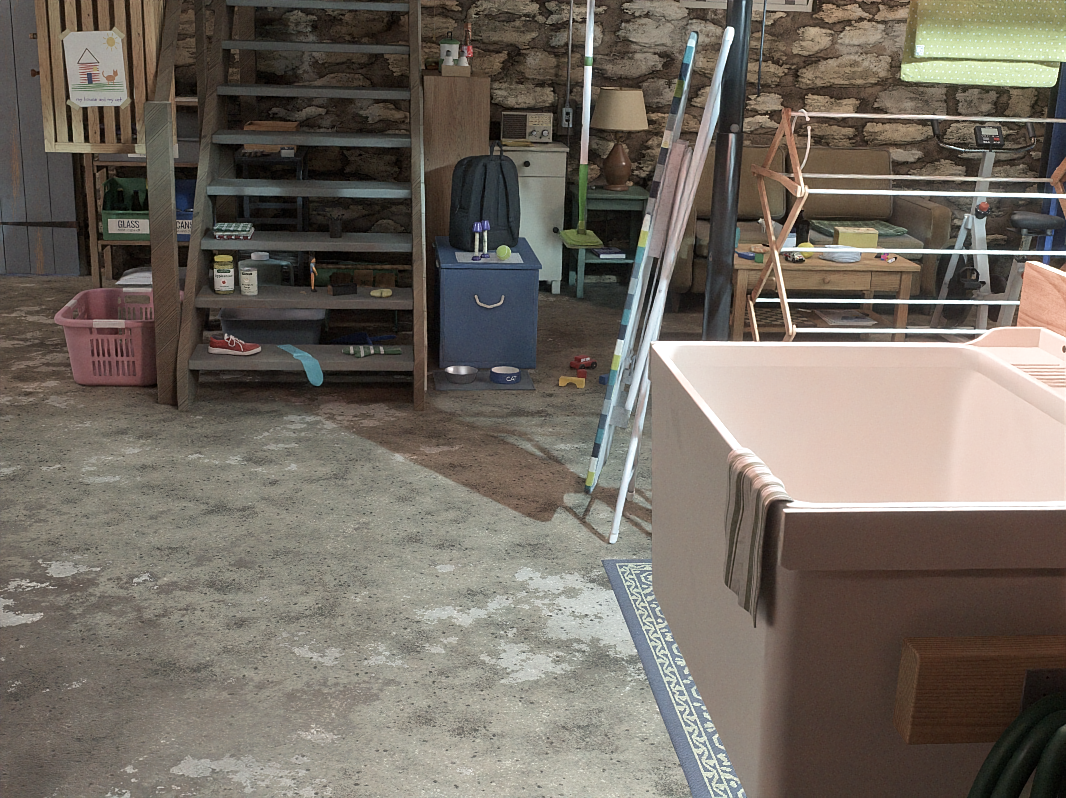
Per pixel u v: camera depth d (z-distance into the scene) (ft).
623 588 11.975
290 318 20.874
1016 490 5.364
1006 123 25.801
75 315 21.648
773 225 23.322
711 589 4.704
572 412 17.282
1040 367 5.484
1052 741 3.632
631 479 13.984
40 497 13.732
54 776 8.825
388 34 24.125
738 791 8.885
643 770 9.127
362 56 24.142
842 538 3.814
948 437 5.890
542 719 9.743
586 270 25.720
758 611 4.074
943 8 12.868
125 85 16.789
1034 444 5.239
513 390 18.197
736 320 20.034
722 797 8.809
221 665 10.377
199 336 17.745
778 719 4.053
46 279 24.330
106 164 22.827
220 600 11.505
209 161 18.727
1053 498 5.075
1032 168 26.121
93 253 23.232
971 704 3.848
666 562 5.515
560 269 24.373
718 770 9.125
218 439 15.743
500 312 19.047
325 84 24.203
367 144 19.200
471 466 15.104
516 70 24.462
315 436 15.972
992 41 13.030
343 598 11.624
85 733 9.353
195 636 10.837
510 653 10.729
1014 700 3.859
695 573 4.958
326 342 20.386
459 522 13.439
